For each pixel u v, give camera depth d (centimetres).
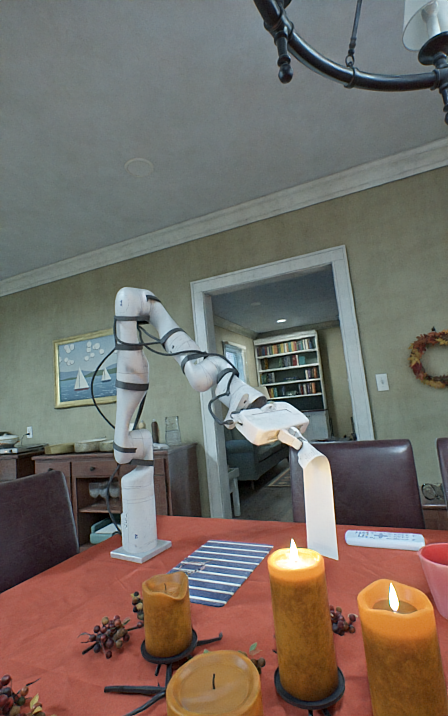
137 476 105.9
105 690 53.5
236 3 149.0
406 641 36.9
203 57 170.8
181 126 211.5
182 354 94.2
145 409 331.4
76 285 378.4
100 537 290.3
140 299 102.7
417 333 249.9
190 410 313.2
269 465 550.1
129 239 341.9
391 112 216.6
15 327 409.3
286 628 47.0
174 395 320.8
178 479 274.7
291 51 72.3
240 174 261.7
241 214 305.8
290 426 79.2
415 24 91.7
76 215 293.9
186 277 326.7
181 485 277.3
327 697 45.6
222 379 88.0
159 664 57.3
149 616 58.0
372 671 39.0
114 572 94.7
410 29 91.4
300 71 183.2
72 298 379.0
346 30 164.7
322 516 72.8
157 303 107.1
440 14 89.3
